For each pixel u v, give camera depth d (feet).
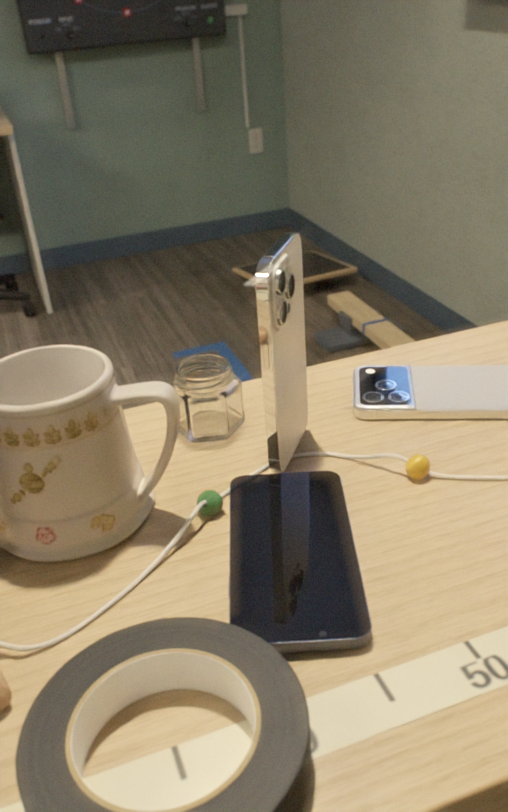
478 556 1.430
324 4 10.115
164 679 1.198
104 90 11.123
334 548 1.432
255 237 12.749
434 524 1.516
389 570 1.413
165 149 11.817
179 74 11.377
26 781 1.001
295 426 1.731
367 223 10.449
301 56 11.147
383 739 1.114
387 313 9.774
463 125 7.921
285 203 12.922
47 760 1.025
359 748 1.104
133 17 10.529
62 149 11.300
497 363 2.070
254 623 1.279
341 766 1.082
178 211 12.345
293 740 1.027
